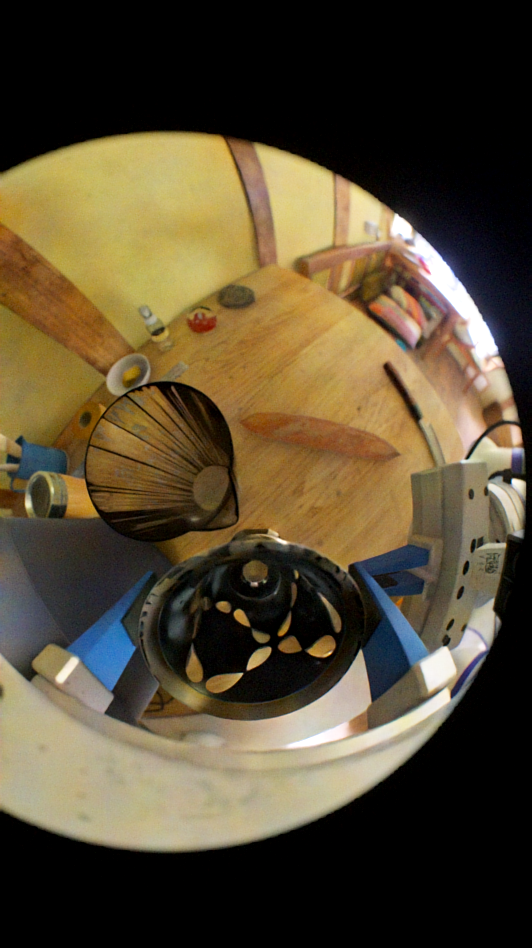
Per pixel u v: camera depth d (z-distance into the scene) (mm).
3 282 129
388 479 231
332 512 276
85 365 398
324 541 279
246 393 340
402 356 187
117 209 102
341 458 273
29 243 96
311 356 290
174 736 347
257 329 331
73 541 201
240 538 122
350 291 435
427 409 171
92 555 208
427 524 56
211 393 365
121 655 62
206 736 318
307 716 238
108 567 214
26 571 126
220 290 334
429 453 178
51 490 262
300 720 242
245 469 337
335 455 277
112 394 451
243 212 136
